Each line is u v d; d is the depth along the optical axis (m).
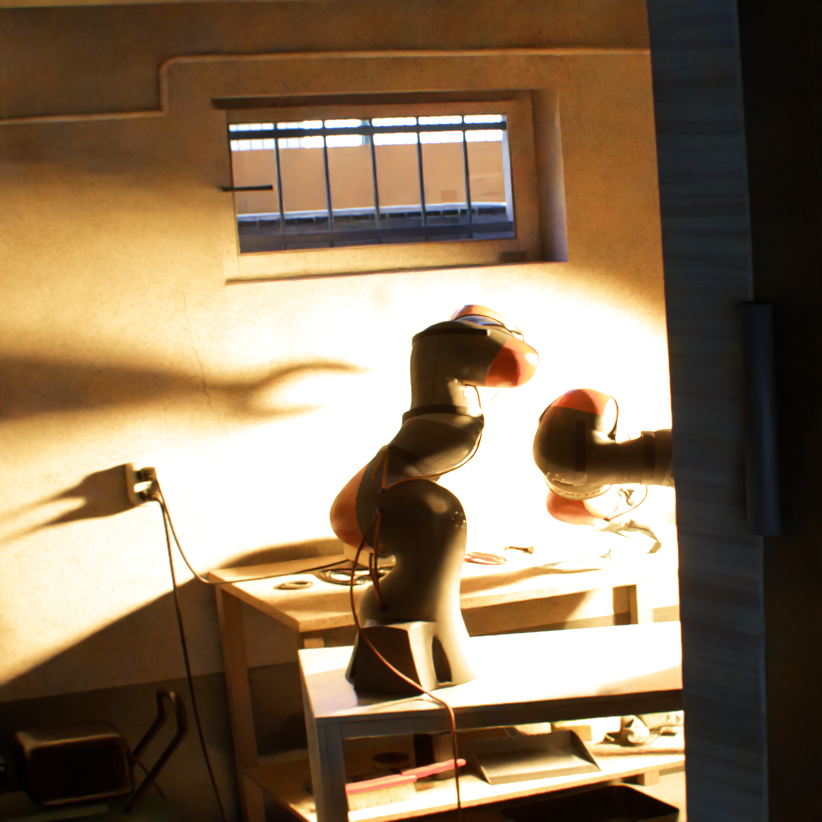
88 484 4.043
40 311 3.935
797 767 0.682
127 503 4.087
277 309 4.156
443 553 3.318
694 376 0.693
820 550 0.649
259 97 4.187
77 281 3.958
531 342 4.429
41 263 3.918
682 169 0.677
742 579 0.693
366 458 4.304
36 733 3.881
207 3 3.966
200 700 4.233
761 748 0.701
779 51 0.623
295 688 4.326
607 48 4.365
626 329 4.528
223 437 4.154
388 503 3.309
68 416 3.999
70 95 3.880
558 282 4.431
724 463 0.689
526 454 4.473
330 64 4.107
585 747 4.232
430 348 3.500
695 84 0.663
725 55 0.649
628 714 3.282
